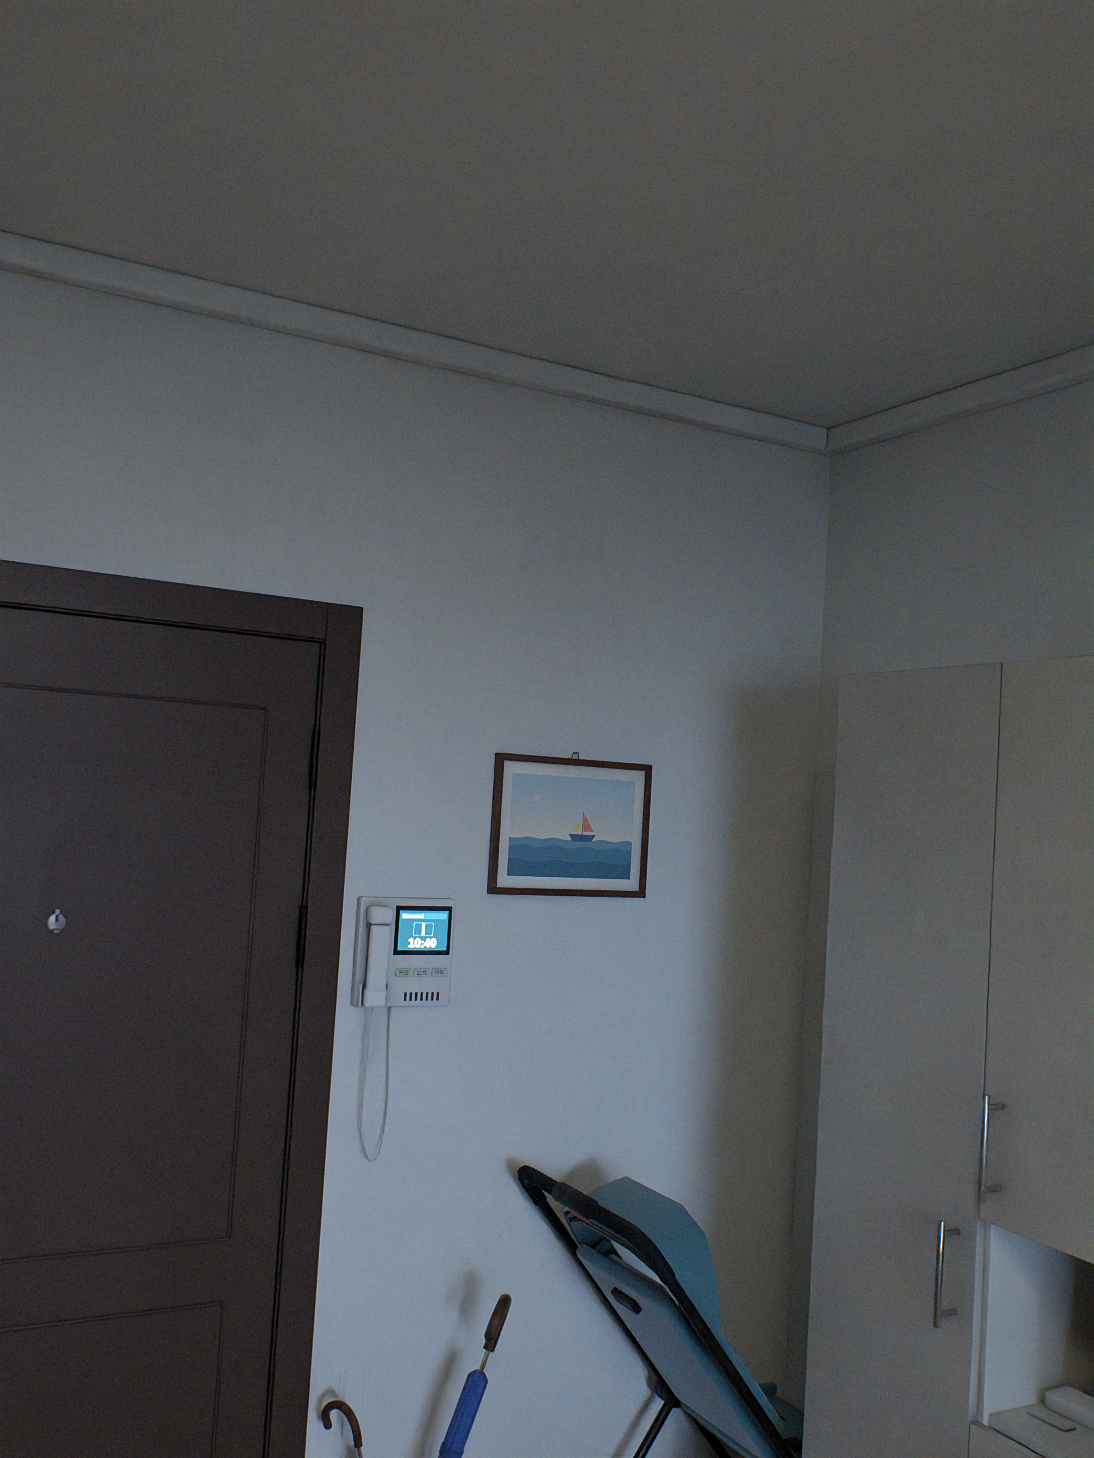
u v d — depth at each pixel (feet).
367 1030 9.014
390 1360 9.046
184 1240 8.412
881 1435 7.639
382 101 6.139
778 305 8.294
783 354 9.165
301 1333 8.717
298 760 8.824
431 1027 9.236
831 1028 8.274
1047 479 9.041
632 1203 8.695
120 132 6.586
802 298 8.160
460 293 8.416
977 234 7.136
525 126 6.287
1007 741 7.242
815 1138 10.528
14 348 8.038
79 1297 8.108
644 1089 10.045
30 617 8.051
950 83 5.705
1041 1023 6.898
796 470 10.848
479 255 7.810
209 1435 8.461
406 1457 9.087
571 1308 9.713
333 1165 8.883
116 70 6.011
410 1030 9.162
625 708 10.032
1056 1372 7.373
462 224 7.403
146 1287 8.296
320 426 8.941
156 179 7.078
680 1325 8.290
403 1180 9.116
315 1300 8.767
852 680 8.360
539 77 5.855
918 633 9.985
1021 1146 6.946
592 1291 9.799
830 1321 8.076
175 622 8.460
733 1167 10.417
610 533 10.000
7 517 8.001
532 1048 9.604
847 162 6.443
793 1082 10.711
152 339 8.427
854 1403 7.846
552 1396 9.625
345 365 9.033
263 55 5.814
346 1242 8.915
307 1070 8.770
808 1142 10.595
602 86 5.897
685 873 10.259
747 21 5.349
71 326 8.197
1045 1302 7.343
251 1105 8.630
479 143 6.477
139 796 8.334
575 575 9.849
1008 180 6.524
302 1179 8.740
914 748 7.845
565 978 9.743
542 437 9.741
